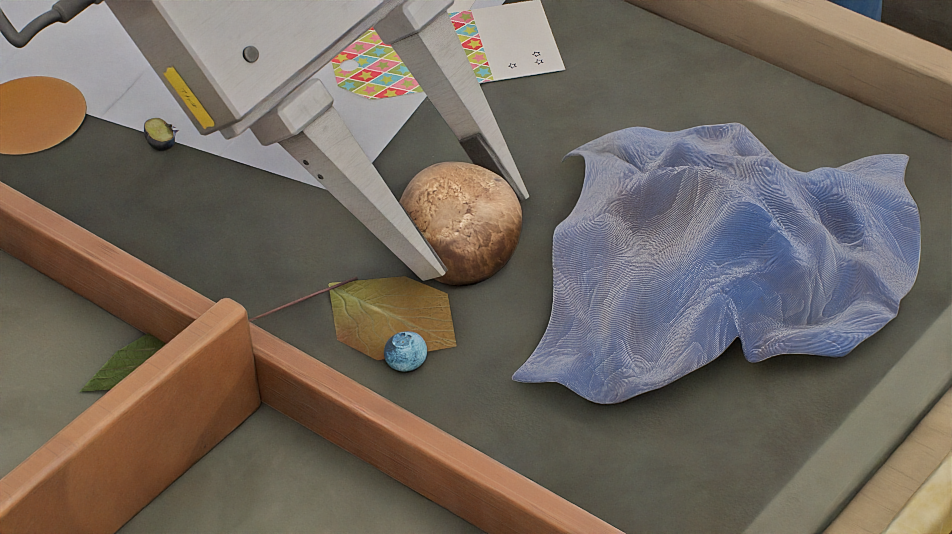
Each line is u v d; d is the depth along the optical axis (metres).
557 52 1.004
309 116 0.853
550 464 0.832
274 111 0.850
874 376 0.857
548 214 0.930
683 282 0.854
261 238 0.926
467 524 0.813
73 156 0.968
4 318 0.899
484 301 0.895
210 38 0.832
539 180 0.945
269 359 0.838
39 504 0.772
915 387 0.852
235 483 0.832
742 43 1.004
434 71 0.895
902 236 0.886
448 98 0.900
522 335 0.880
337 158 0.861
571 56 1.004
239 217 0.936
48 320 0.897
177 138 0.973
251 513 0.821
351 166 0.864
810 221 0.858
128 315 0.887
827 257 0.854
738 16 0.996
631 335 0.845
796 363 0.864
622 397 0.831
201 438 0.833
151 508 0.825
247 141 0.969
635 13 1.024
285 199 0.943
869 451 0.830
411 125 0.974
